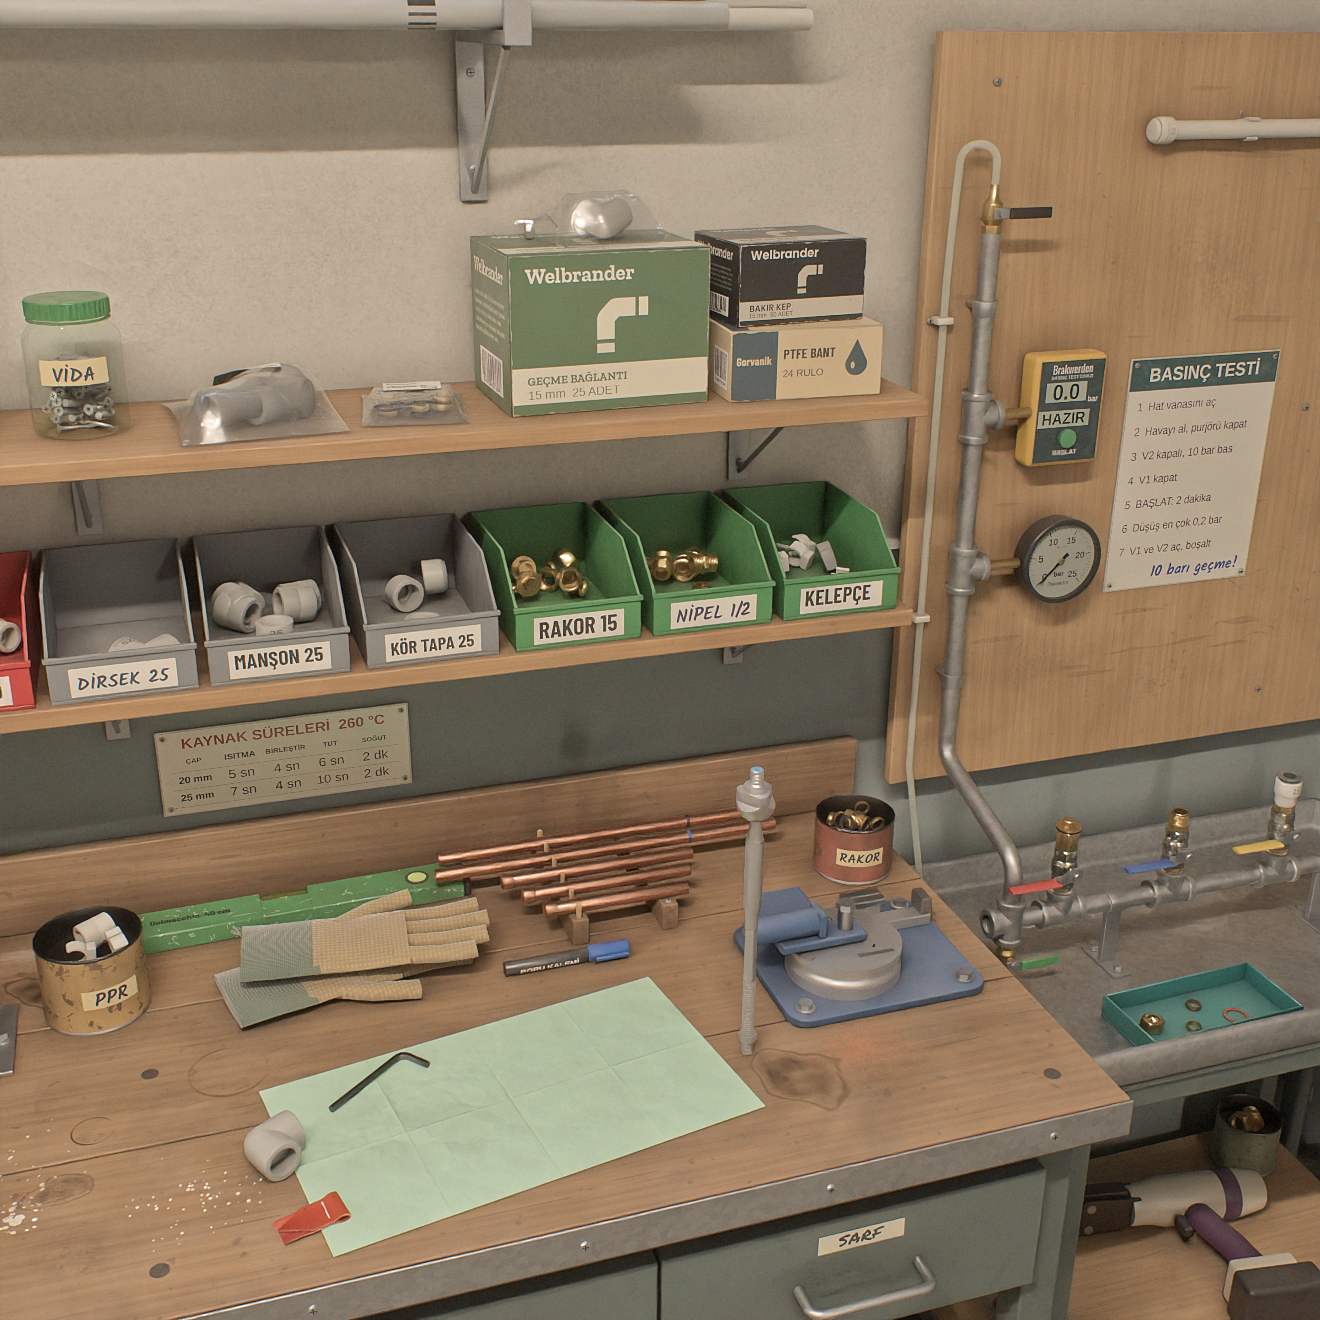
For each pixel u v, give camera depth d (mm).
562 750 1813
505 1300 1298
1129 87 1690
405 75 1490
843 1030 1513
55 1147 1349
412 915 1620
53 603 1546
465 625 1493
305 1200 1291
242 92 1450
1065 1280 1734
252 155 1473
